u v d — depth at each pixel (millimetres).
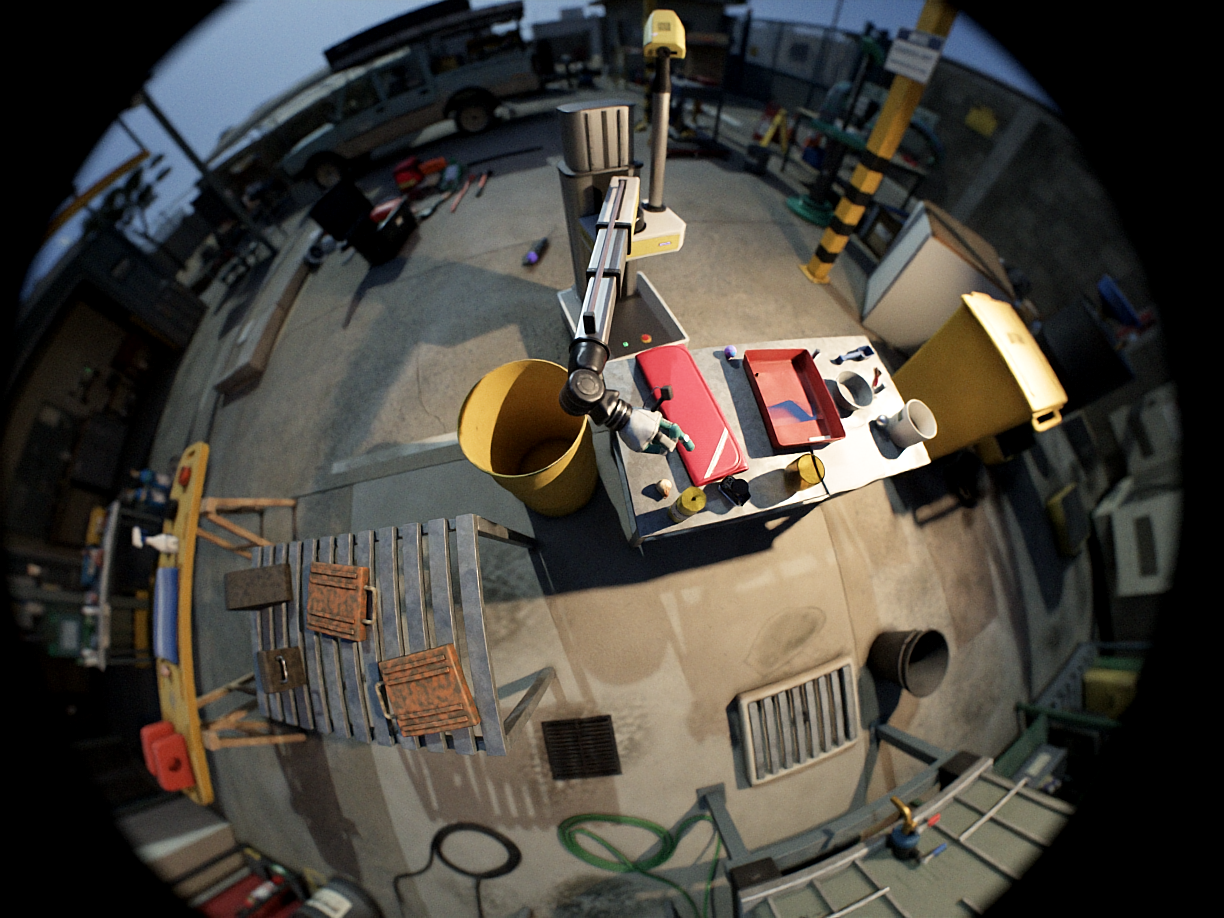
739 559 1208
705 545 1242
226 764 881
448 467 1461
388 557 706
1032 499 1032
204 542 1467
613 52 3836
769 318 1619
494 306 1814
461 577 678
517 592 1243
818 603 1105
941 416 896
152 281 1888
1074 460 1014
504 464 1215
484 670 604
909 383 1040
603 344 551
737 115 3498
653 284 1766
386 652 625
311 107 4388
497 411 1042
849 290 1687
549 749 1010
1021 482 1087
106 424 1862
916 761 732
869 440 693
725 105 3857
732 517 672
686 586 1195
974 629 898
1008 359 525
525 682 1115
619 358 1284
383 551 712
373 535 744
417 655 592
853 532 1183
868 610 1057
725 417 755
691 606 1166
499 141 3287
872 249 1875
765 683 1024
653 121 626
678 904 648
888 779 736
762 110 3826
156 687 1033
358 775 954
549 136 3142
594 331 554
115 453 2049
